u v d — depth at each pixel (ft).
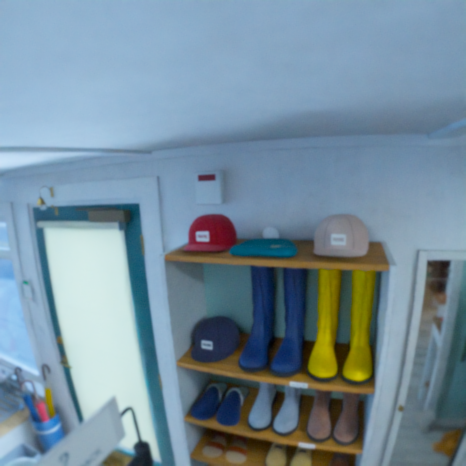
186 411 4.163
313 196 4.002
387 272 2.961
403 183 3.561
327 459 3.919
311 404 4.183
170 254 3.700
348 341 4.056
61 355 6.558
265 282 3.925
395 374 3.949
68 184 5.434
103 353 5.898
